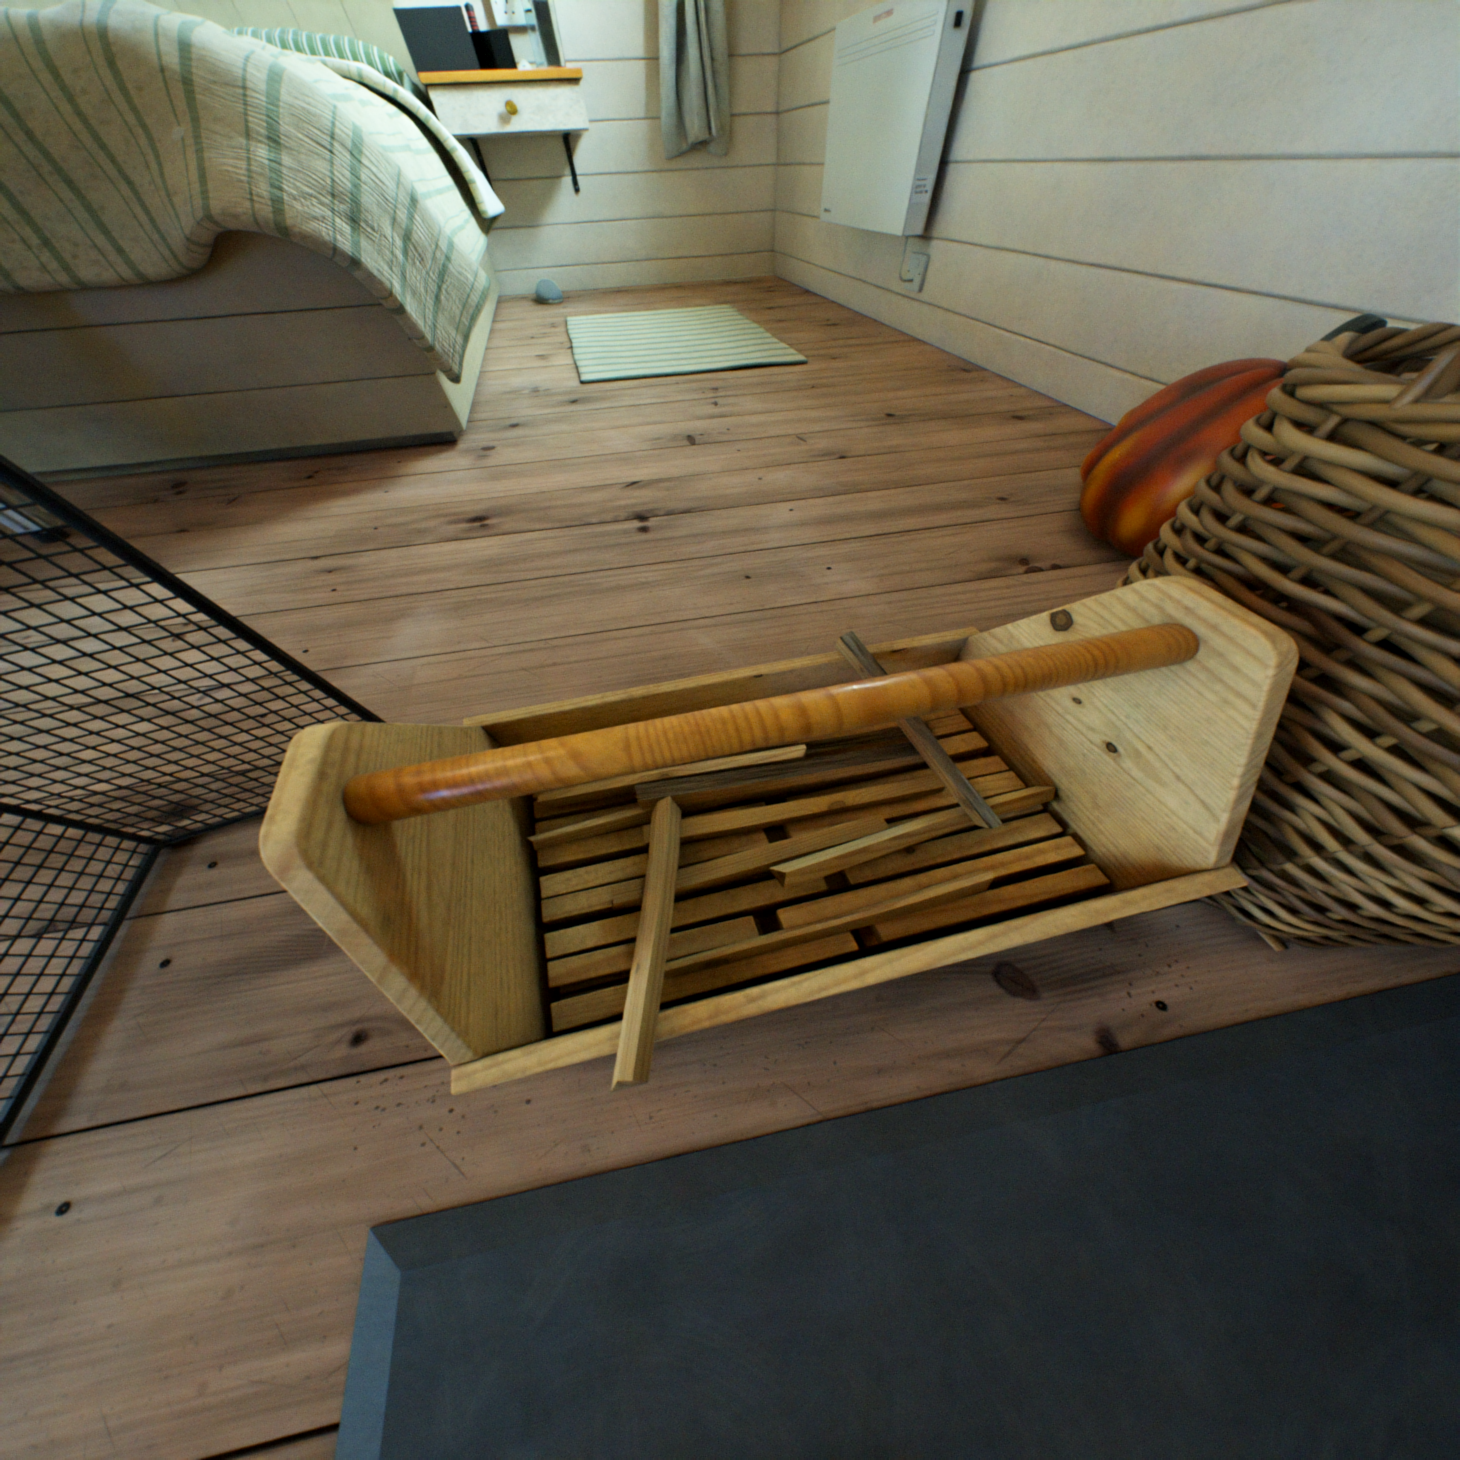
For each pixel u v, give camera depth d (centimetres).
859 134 127.3
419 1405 21.6
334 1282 24.5
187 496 87.0
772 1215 25.1
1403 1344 21.7
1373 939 28.1
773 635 56.1
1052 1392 21.2
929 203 118.0
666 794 32.7
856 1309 22.9
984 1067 29.2
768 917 32.9
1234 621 20.3
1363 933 27.7
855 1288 23.4
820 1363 21.9
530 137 176.5
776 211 204.5
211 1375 22.7
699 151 186.7
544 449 95.6
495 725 33.3
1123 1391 21.2
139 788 45.1
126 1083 30.3
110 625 62.2
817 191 170.1
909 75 106.4
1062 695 30.2
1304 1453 20.0
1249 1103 27.3
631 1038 19.8
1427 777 21.6
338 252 65.9
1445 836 21.9
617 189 191.5
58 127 58.2
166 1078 30.3
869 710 20.0
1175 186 74.6
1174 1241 24.0
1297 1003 30.8
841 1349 22.2
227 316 76.0
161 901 37.9
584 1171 26.9
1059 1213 24.7
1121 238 83.5
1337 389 20.2
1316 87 59.1
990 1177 25.7
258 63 59.3
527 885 31.6
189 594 25.7
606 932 29.5
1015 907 29.6
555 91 152.7
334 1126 28.5
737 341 143.0
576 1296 23.5
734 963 28.2
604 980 29.2
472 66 149.3
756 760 33.6
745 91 176.1
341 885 16.3
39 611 64.8
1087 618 26.8
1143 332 84.2
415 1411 21.5
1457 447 18.0
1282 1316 22.3
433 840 22.6
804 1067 29.6
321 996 33.1
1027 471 81.7
